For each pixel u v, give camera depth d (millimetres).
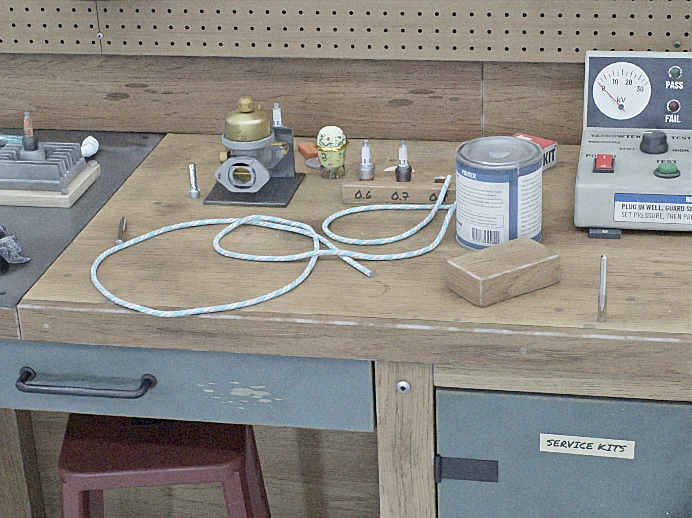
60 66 2306
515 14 2110
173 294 1787
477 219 1841
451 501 1805
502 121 2204
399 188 1996
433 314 1709
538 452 1752
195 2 2195
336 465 2495
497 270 1722
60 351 1824
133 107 2312
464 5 2118
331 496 2524
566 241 1881
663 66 2013
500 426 1747
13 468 2558
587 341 1650
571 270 1802
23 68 2320
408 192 1996
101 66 2293
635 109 2030
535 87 2172
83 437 2068
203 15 2202
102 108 2323
